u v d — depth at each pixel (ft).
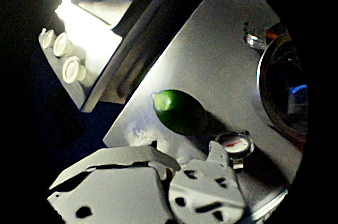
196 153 0.760
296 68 0.595
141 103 0.874
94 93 1.054
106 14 0.991
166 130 0.818
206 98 0.750
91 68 1.019
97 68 0.999
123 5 0.942
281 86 0.626
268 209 0.579
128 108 0.903
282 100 0.624
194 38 0.777
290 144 0.605
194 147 0.764
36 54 6.195
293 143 0.600
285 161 0.610
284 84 0.621
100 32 1.006
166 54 0.829
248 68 0.684
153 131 0.844
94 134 4.500
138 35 1.014
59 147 4.638
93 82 1.007
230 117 0.709
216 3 0.738
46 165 5.518
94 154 0.171
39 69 5.905
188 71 0.785
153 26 1.108
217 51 0.736
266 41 0.509
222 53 0.727
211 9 0.748
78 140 4.753
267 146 0.646
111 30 0.971
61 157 5.091
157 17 1.067
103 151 0.174
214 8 0.742
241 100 0.694
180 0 1.123
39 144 5.728
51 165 5.359
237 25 0.702
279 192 0.608
